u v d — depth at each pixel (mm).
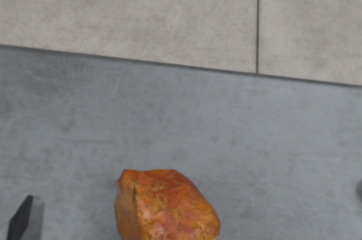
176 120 323
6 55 319
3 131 309
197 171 318
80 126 315
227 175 320
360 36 1378
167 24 1316
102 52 1279
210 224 289
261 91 335
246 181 321
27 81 317
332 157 331
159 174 297
